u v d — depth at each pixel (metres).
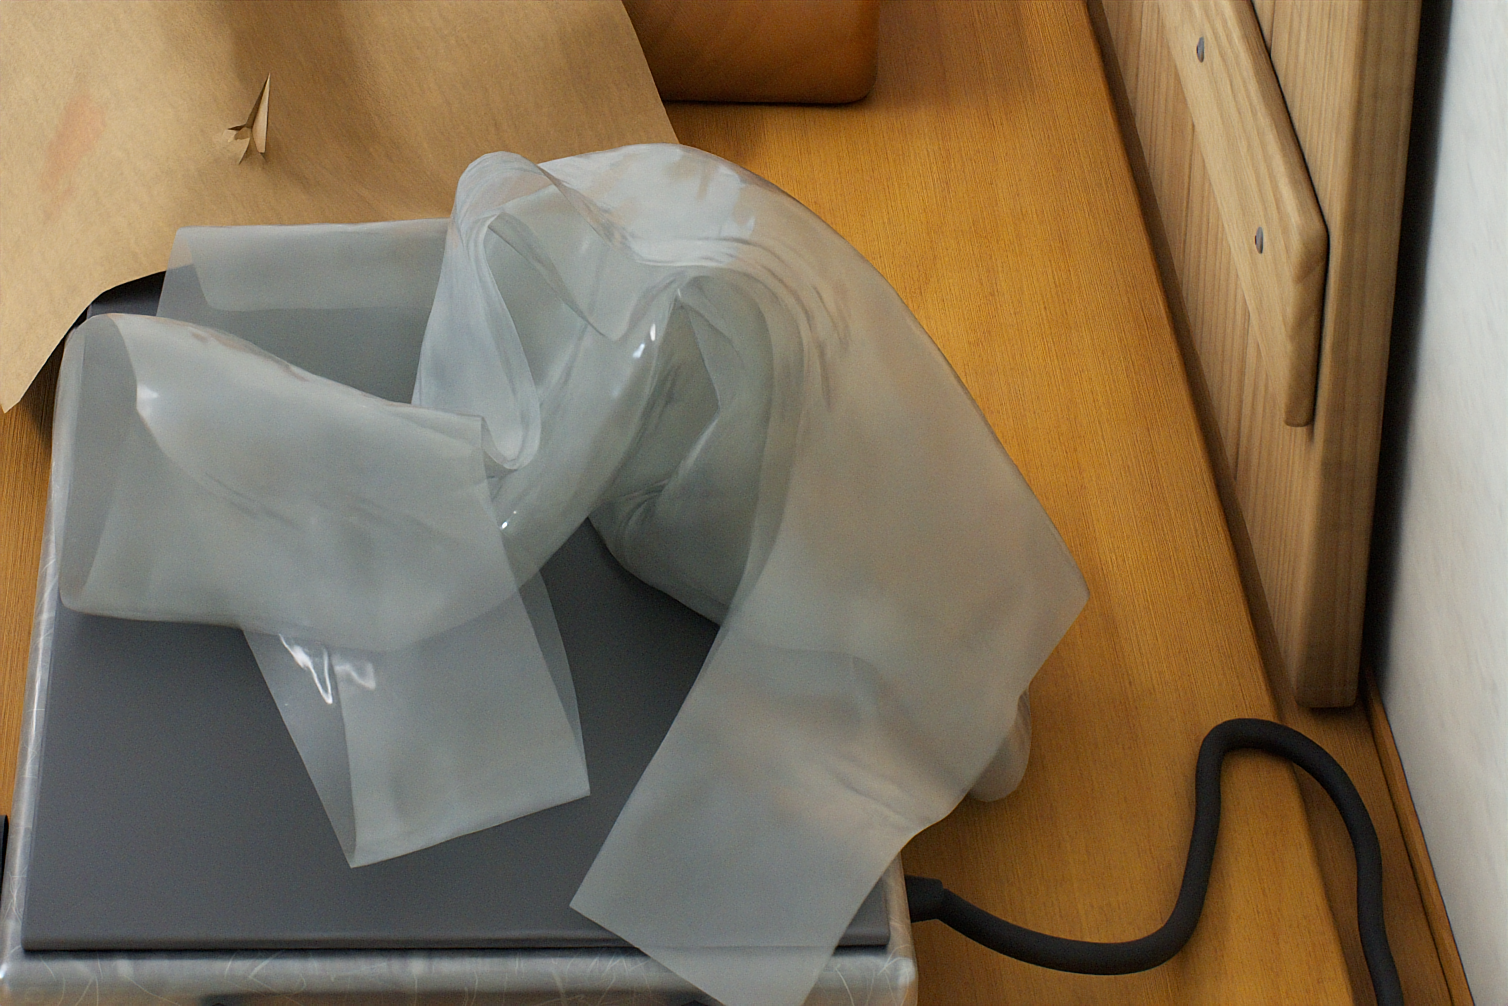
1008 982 1.133
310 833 1.094
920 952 1.142
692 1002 1.063
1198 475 1.326
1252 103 1.250
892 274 1.417
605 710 1.137
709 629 1.167
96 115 1.368
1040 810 1.192
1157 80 1.457
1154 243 1.449
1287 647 1.245
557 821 1.099
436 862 1.085
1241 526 1.316
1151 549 1.293
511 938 1.064
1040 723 1.223
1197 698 1.234
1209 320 1.364
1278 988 1.133
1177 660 1.249
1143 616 1.266
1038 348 1.382
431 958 1.063
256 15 1.397
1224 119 1.292
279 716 1.132
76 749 1.119
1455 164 1.151
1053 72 1.528
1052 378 1.368
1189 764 1.210
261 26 1.395
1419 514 1.192
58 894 1.072
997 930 1.107
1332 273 1.187
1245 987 1.134
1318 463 1.207
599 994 1.063
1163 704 1.232
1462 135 1.144
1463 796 1.142
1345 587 1.221
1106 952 1.114
